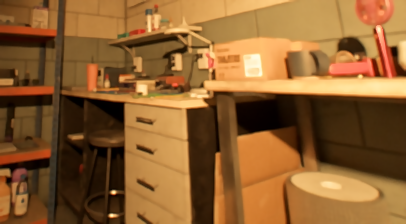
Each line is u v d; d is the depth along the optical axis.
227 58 0.938
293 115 1.294
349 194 0.851
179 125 1.063
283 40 0.881
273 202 1.032
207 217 1.005
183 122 1.052
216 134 1.113
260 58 0.826
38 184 2.008
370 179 1.036
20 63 2.122
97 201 1.759
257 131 1.246
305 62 0.755
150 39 2.240
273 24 1.436
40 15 2.120
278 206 1.045
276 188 1.052
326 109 1.184
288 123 1.308
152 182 1.153
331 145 1.152
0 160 1.567
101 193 1.696
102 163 1.829
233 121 0.932
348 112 1.117
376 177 1.022
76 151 2.179
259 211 0.986
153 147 1.176
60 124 2.180
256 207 0.980
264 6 1.491
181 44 2.005
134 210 1.232
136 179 1.191
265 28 1.471
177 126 1.072
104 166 1.832
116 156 1.890
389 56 0.753
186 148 1.034
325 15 1.233
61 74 2.270
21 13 2.206
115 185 1.843
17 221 1.591
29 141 1.881
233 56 0.917
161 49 2.191
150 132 1.211
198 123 1.076
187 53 1.942
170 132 1.100
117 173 1.868
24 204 1.652
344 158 1.110
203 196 1.016
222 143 0.937
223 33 1.702
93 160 1.638
